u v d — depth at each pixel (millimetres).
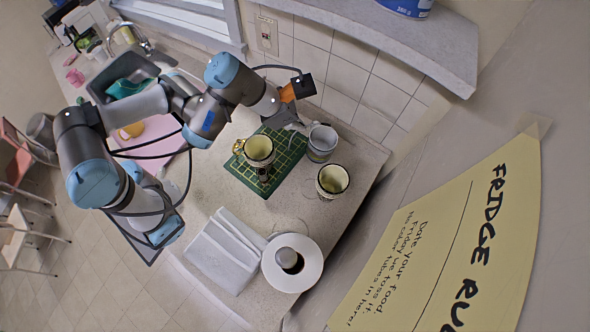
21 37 966
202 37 681
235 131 711
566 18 78
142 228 356
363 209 697
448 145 276
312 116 709
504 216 99
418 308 128
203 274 523
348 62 471
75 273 1202
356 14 201
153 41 969
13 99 1151
